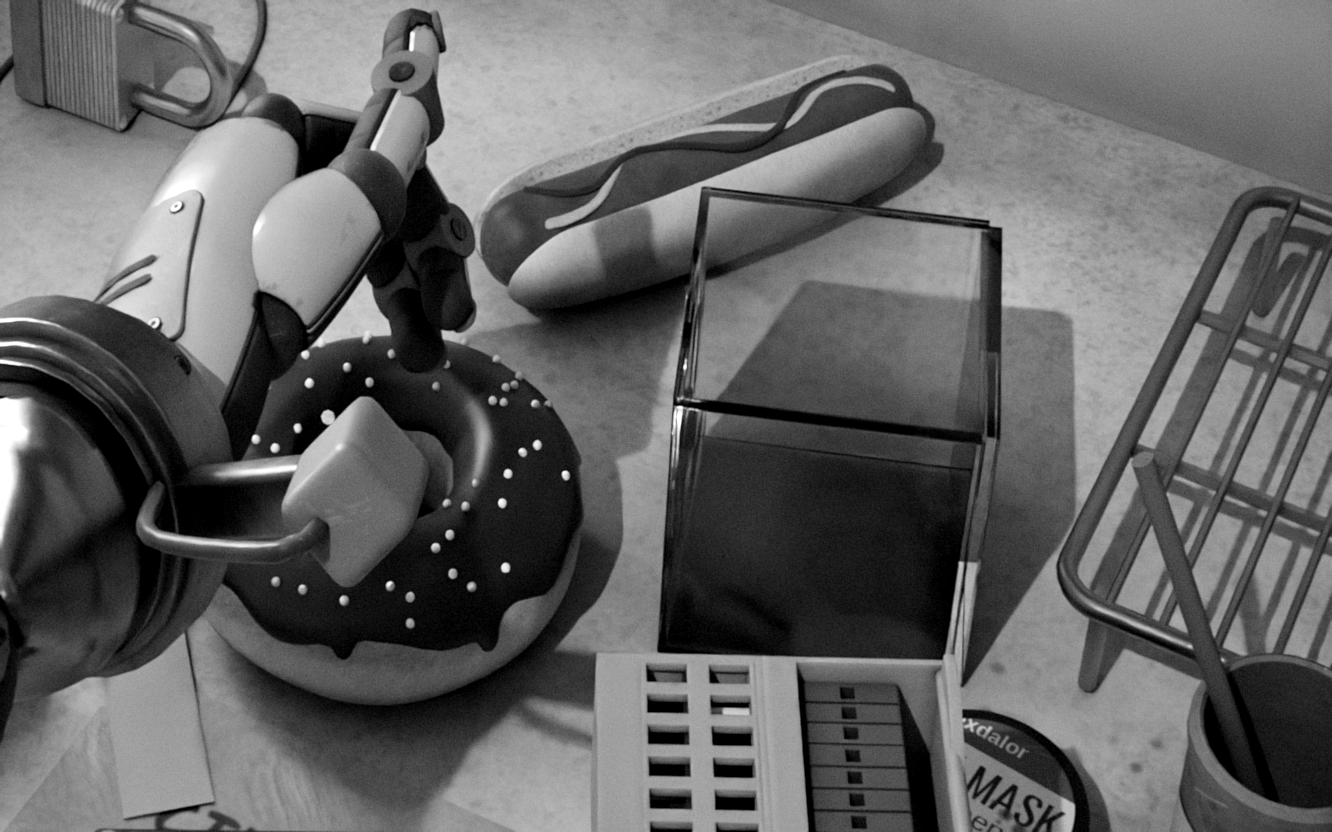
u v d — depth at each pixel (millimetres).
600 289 787
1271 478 771
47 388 510
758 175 803
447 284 622
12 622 478
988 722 670
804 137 821
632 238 784
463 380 713
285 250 562
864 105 830
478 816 669
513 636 685
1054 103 889
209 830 659
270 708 691
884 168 827
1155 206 854
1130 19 887
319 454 468
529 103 873
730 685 563
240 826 663
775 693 562
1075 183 860
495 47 893
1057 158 868
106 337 514
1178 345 752
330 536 462
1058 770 661
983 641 721
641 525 744
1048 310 816
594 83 882
